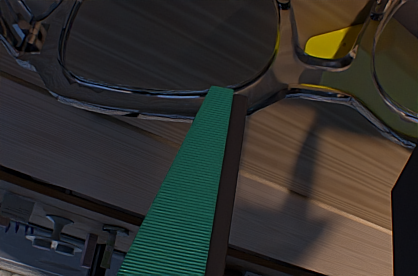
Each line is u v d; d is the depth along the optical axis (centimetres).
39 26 15.2
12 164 43.0
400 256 8.4
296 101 24.4
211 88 8.4
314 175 32.3
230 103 8.2
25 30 15.0
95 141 34.1
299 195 36.5
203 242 6.8
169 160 34.7
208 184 7.3
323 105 24.2
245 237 49.9
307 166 31.2
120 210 219.1
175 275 6.5
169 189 7.2
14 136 36.5
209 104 8.2
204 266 6.6
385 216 36.9
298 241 47.6
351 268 54.0
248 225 45.7
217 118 8.0
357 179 31.5
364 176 30.9
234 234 49.7
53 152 37.9
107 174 40.2
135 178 39.7
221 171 7.6
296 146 28.9
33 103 30.4
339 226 41.0
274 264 251.2
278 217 41.8
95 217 221.1
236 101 8.3
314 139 27.7
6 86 28.9
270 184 35.4
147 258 6.6
